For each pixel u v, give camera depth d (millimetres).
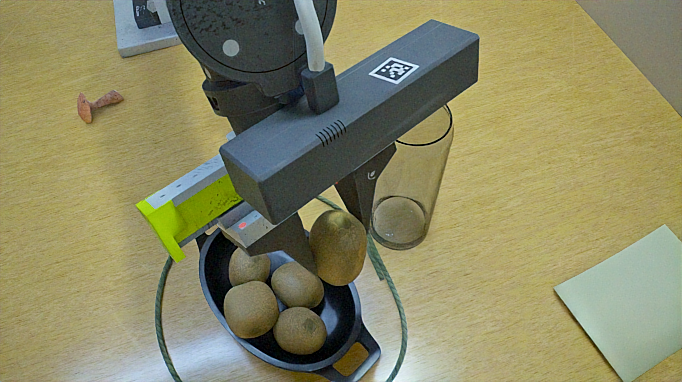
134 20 713
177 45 708
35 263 525
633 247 517
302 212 553
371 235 536
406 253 524
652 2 612
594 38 701
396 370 454
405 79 205
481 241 530
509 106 632
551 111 627
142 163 595
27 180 585
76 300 502
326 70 187
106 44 713
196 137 615
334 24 725
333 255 316
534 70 667
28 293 506
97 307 497
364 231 331
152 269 519
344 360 465
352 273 326
